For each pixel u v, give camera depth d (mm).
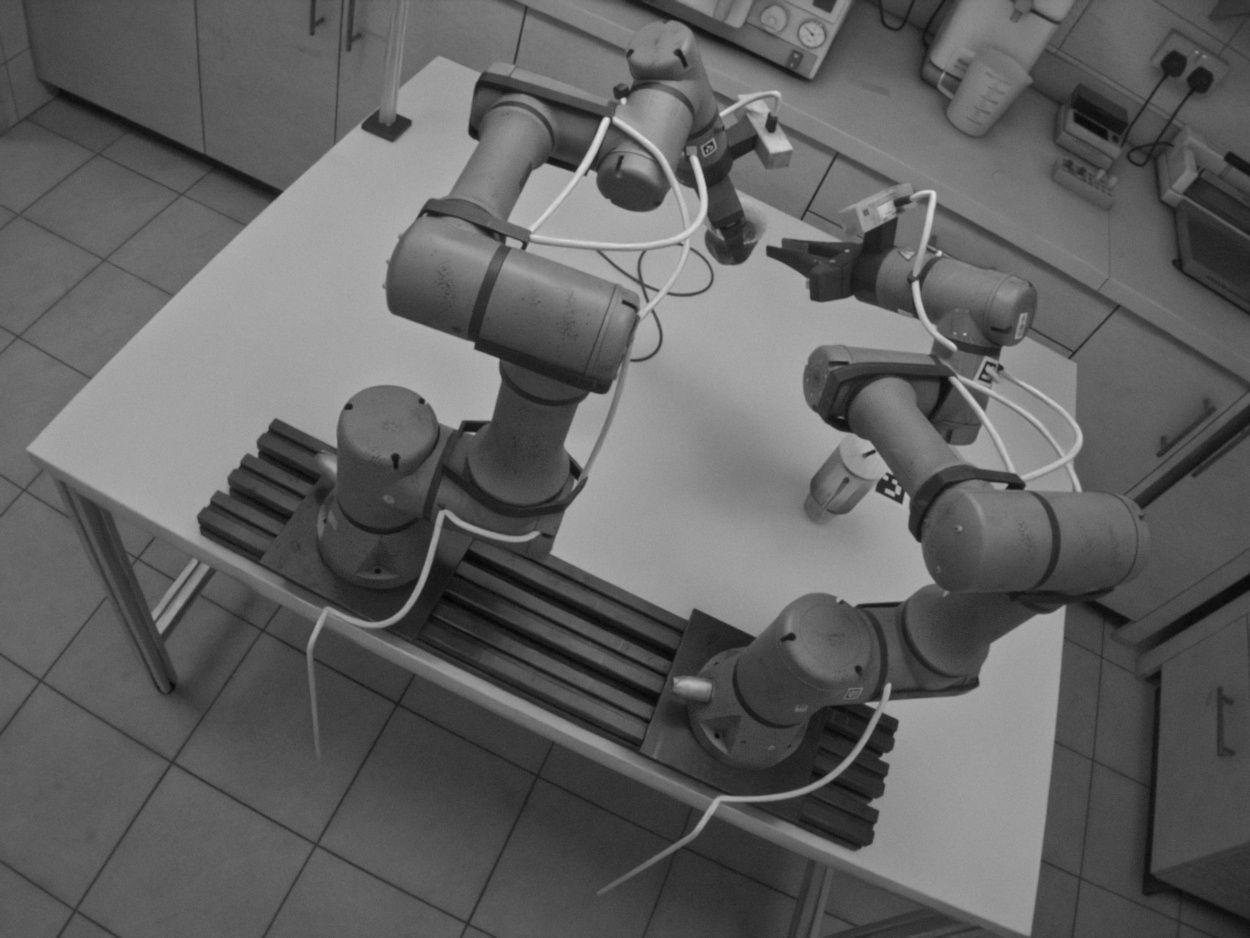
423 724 1688
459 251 612
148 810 1464
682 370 1268
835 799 931
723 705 885
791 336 1368
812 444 1256
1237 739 1732
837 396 770
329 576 915
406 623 910
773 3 1510
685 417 1222
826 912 1682
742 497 1172
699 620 1002
